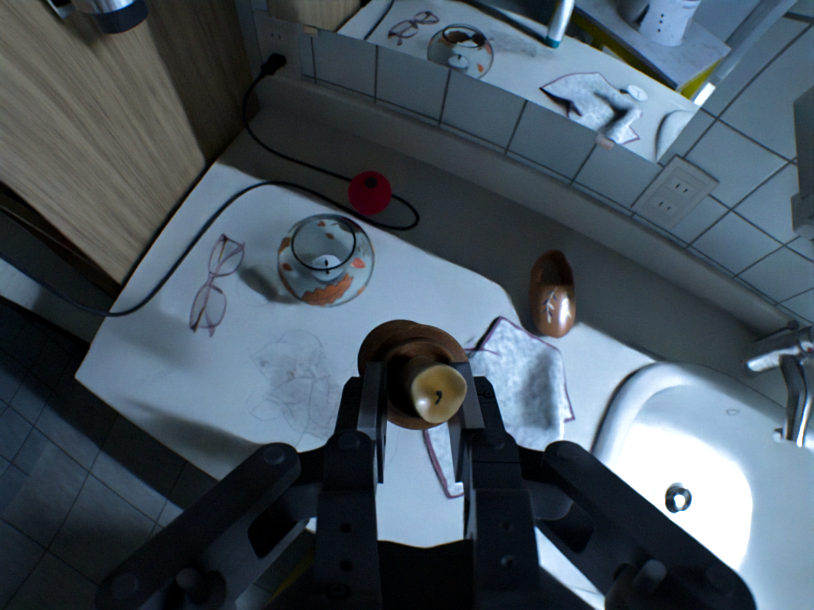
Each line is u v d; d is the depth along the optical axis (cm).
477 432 11.1
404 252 58.3
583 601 6.6
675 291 59.5
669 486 60.1
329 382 51.4
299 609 6.6
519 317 56.1
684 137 39.8
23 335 128.6
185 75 48.9
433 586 7.1
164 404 48.7
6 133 30.3
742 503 58.5
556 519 10.4
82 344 113.2
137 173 49.8
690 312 58.4
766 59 28.9
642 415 62.5
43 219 56.6
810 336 43.3
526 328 55.6
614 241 59.1
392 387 16.0
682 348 56.2
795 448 52.3
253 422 49.0
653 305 58.3
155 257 55.6
